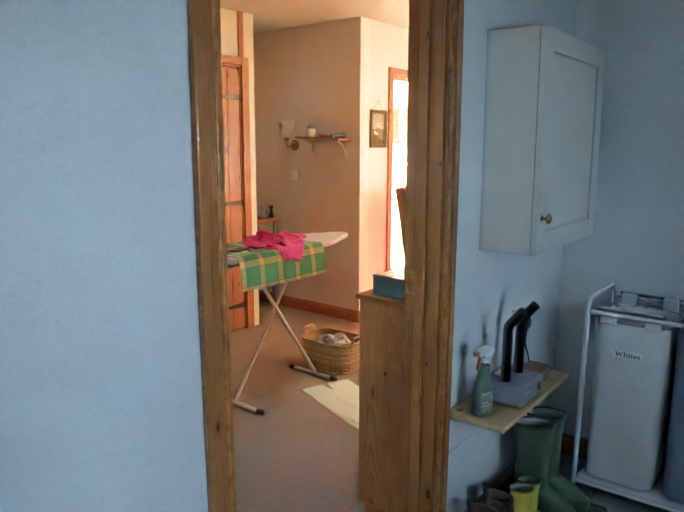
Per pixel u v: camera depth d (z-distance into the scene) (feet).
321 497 8.325
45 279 3.093
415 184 6.290
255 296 16.204
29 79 2.913
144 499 3.726
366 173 16.201
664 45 7.908
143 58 3.381
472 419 6.533
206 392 3.954
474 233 6.795
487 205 6.781
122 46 3.273
